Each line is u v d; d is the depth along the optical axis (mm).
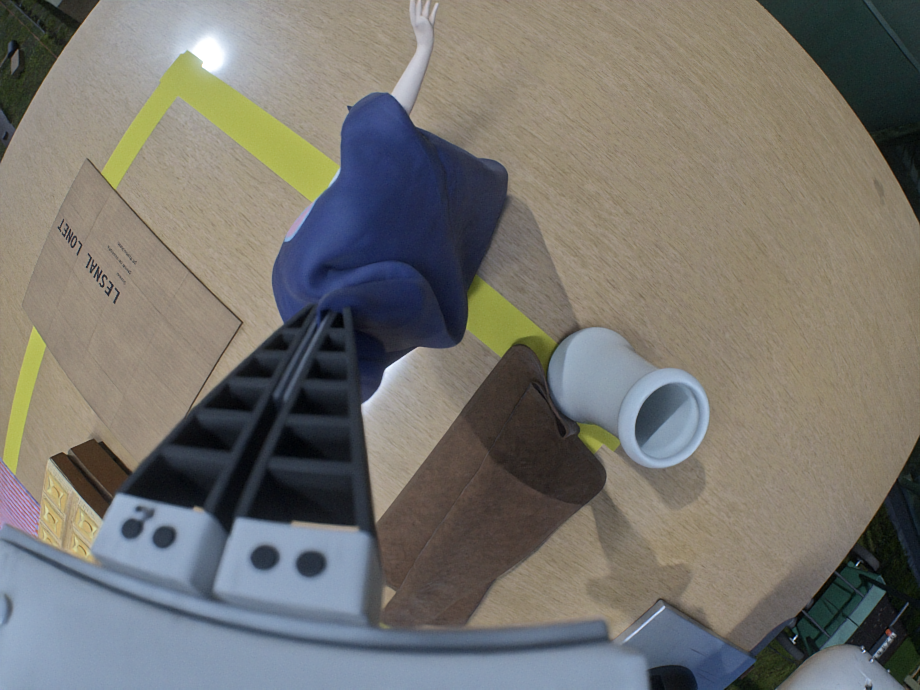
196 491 70
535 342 339
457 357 341
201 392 350
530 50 313
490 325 338
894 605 1214
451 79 318
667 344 337
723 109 313
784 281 328
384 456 351
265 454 66
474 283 335
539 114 320
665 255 329
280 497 69
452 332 204
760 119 312
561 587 362
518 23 311
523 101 319
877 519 1139
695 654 357
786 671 1227
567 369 292
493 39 313
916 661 1327
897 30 224
